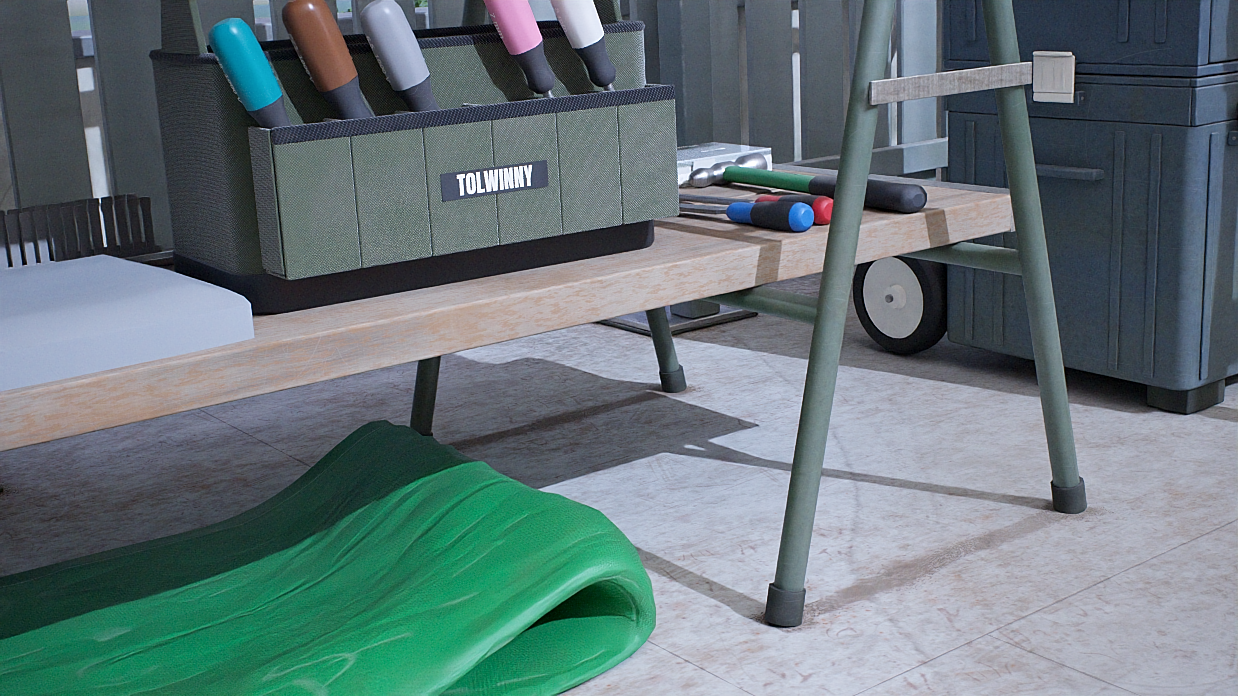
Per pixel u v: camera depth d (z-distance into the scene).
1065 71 1.864
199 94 1.190
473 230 1.232
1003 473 1.696
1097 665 1.238
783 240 1.396
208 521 1.672
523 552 1.295
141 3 1.901
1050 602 1.360
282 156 1.127
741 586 1.429
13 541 1.642
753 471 1.744
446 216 1.215
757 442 1.847
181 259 1.291
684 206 1.549
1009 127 1.417
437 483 1.467
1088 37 1.846
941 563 1.458
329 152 1.148
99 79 1.891
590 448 1.856
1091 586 1.389
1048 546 1.486
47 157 1.863
